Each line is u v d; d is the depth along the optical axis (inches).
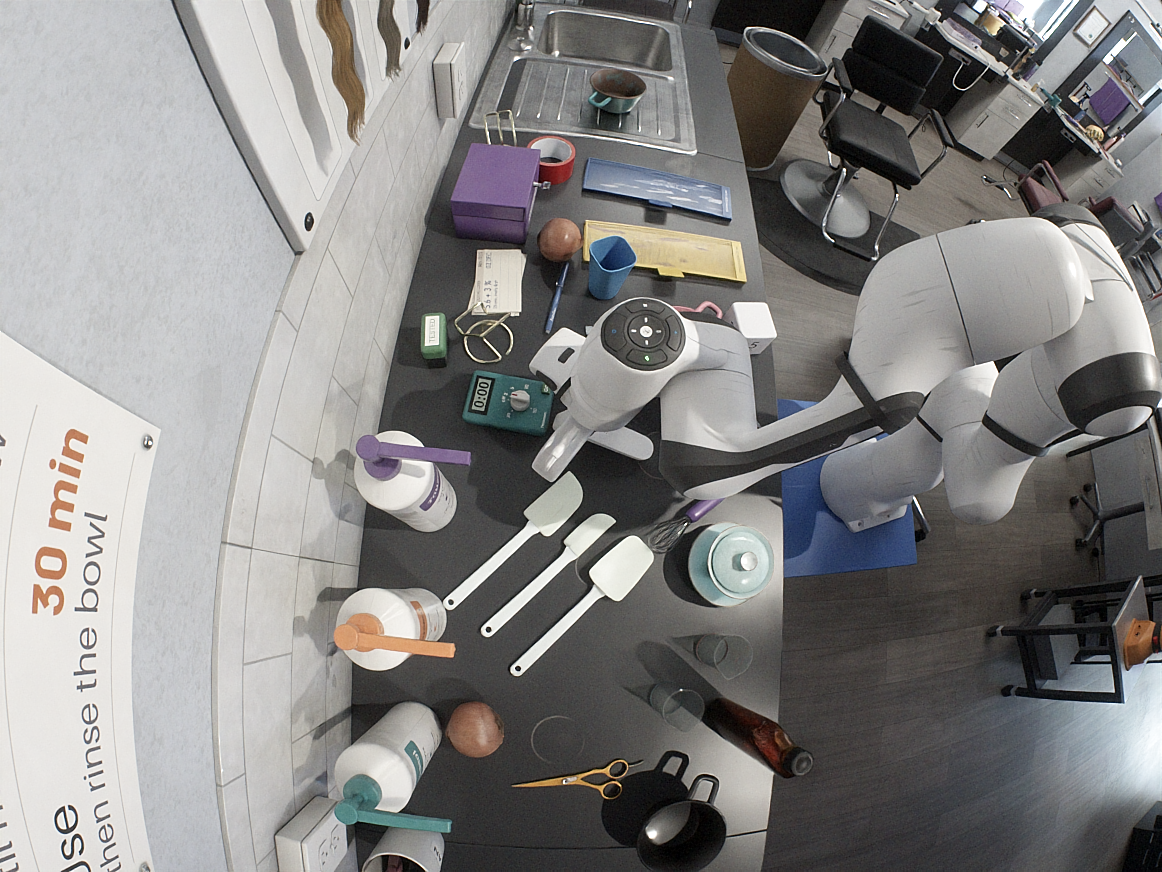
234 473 12.48
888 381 12.91
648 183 34.70
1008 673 66.61
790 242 83.30
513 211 28.54
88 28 3.16
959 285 10.84
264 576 14.16
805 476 34.65
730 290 33.39
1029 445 17.13
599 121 36.94
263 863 10.42
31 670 4.05
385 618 16.17
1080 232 10.07
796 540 33.15
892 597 67.22
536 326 30.19
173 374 9.26
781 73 64.89
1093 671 70.01
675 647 26.03
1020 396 16.58
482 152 29.13
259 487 13.85
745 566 24.59
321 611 19.17
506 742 23.15
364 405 24.05
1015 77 81.18
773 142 80.76
